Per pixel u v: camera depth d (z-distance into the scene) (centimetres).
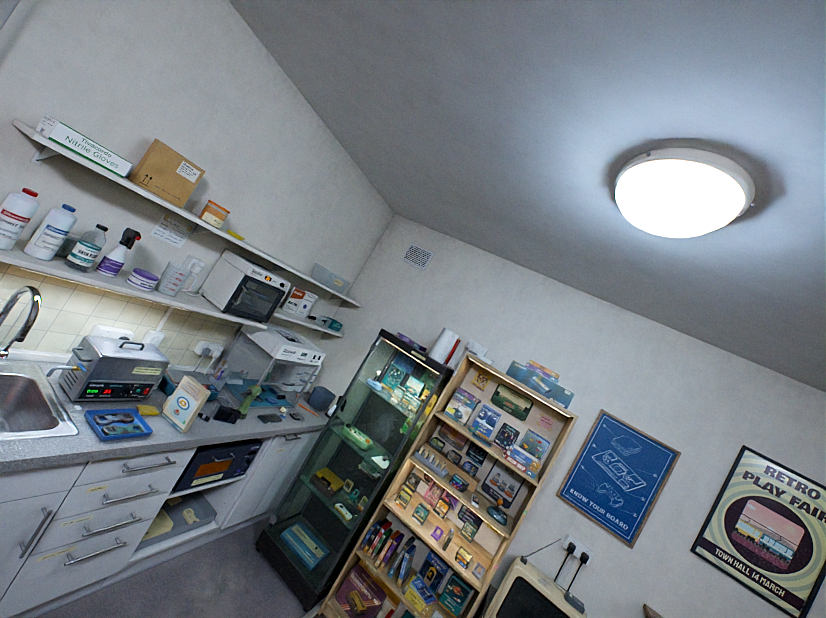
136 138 134.2
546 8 76.0
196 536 185.2
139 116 132.0
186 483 163.1
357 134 189.8
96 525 130.6
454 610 194.1
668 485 184.1
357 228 265.3
